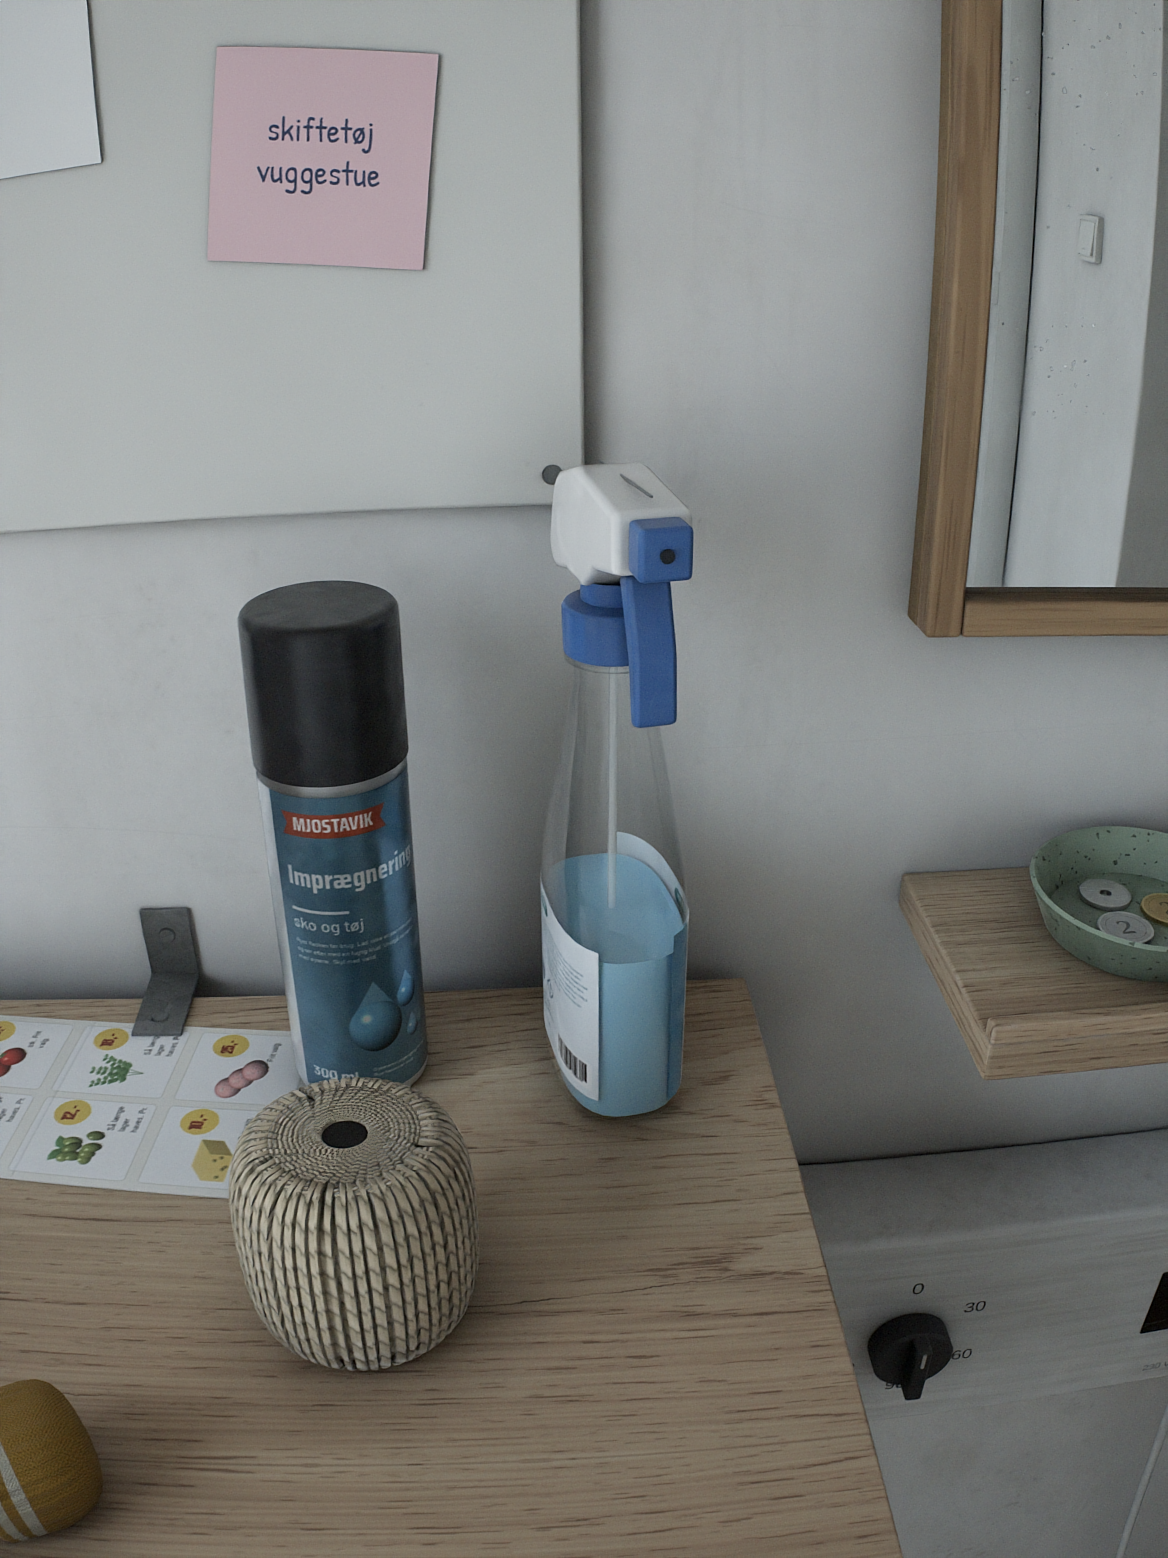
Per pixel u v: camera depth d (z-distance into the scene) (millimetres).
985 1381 665
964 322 448
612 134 436
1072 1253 621
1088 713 551
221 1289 423
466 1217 386
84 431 465
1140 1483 793
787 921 591
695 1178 471
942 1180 641
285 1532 340
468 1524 344
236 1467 359
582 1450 367
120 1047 538
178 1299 418
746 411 485
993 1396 673
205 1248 439
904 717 547
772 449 493
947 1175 644
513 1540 339
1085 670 542
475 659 525
